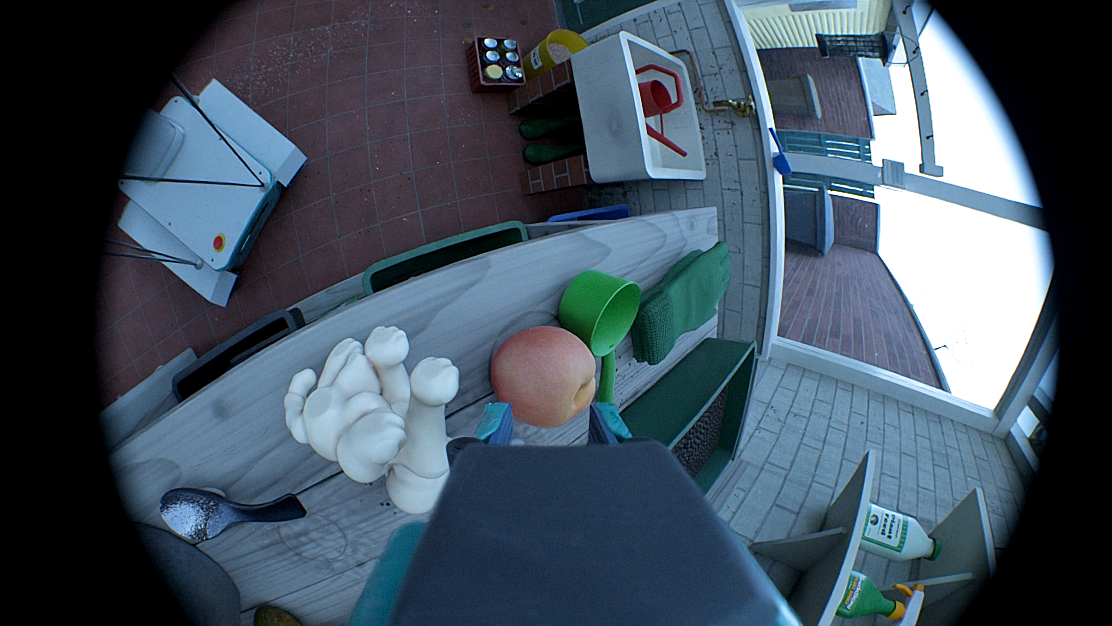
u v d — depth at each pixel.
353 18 0.390
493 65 0.768
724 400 0.542
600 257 0.304
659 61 0.672
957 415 0.341
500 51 0.787
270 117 0.387
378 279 0.772
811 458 0.565
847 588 0.182
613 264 0.319
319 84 0.461
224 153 0.245
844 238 2.951
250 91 0.278
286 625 0.083
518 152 1.088
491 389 0.256
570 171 0.915
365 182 0.742
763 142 0.675
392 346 0.155
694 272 0.338
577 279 0.258
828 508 0.418
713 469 0.573
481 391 0.250
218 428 0.090
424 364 0.142
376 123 0.683
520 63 0.845
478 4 0.663
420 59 0.667
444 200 0.959
